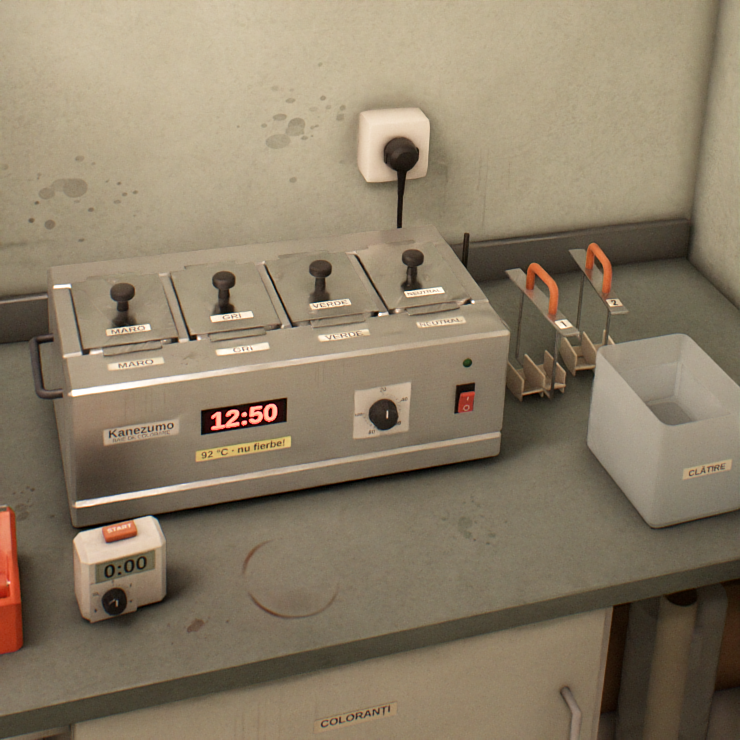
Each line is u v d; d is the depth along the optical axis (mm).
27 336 1757
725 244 1987
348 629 1332
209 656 1290
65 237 1747
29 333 1757
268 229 1841
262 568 1403
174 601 1352
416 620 1349
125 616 1330
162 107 1733
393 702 1395
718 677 1801
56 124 1694
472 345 1518
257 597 1364
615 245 2025
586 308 1920
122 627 1316
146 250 1791
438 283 1607
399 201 1817
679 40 1963
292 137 1808
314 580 1391
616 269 2029
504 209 1958
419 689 1401
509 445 1619
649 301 1948
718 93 1982
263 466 1478
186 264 1622
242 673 1289
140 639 1304
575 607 1406
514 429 1648
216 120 1764
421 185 1899
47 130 1693
